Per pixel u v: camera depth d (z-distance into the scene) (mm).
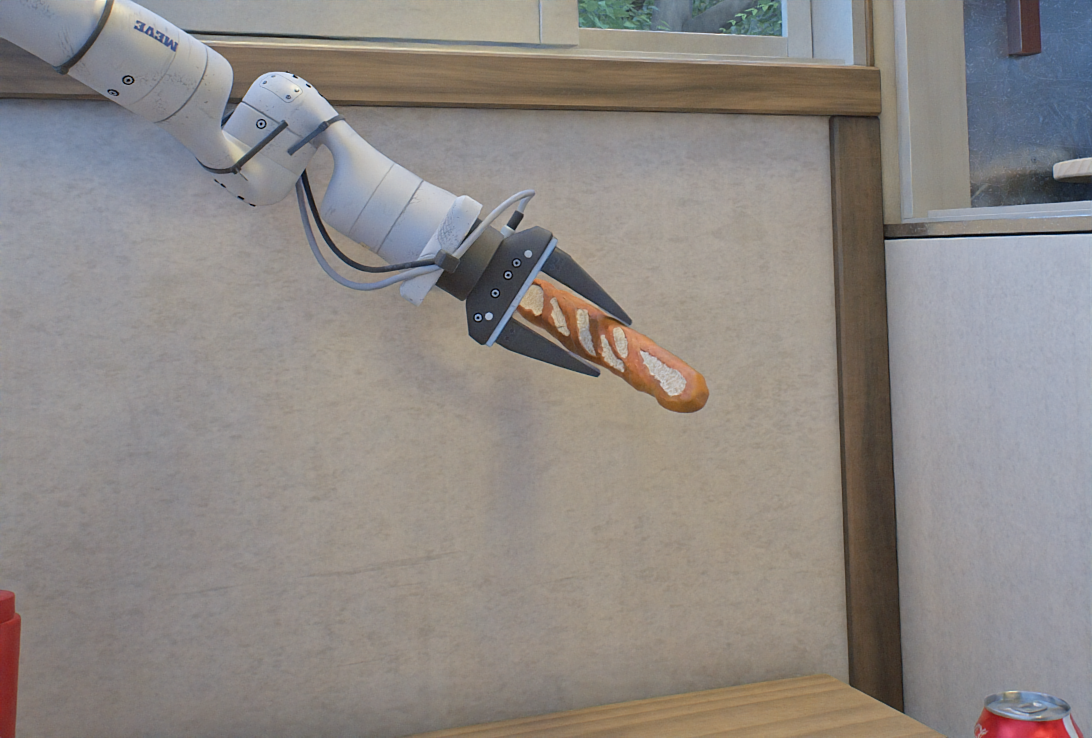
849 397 1404
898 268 1414
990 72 1514
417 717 1236
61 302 1158
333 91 1236
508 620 1272
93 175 1175
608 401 1324
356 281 1247
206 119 1080
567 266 1163
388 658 1231
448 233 1092
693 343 1361
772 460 1381
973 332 1302
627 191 1349
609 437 1321
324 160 1245
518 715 1268
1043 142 1531
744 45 1498
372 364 1246
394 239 1130
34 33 1019
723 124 1393
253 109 1125
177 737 1164
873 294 1424
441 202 1141
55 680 1135
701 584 1343
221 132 1095
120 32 1030
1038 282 1219
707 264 1373
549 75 1312
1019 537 1240
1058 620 1194
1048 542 1206
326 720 1208
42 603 1136
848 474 1398
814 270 1416
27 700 1127
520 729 1222
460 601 1257
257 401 1208
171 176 1197
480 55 1289
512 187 1307
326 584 1216
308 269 1232
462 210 1093
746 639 1355
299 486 1215
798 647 1375
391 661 1231
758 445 1377
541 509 1291
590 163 1337
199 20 1223
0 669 959
